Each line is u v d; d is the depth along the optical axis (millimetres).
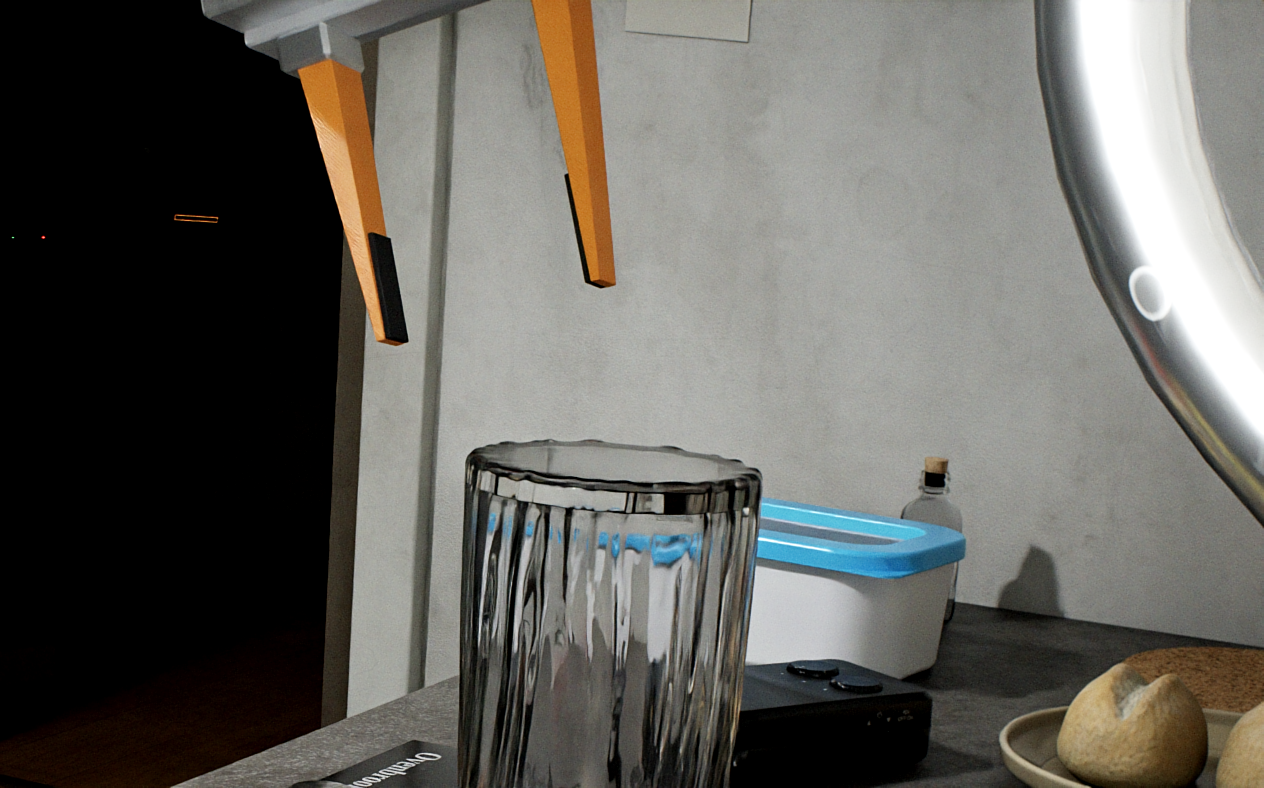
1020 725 1128
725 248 1583
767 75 1548
